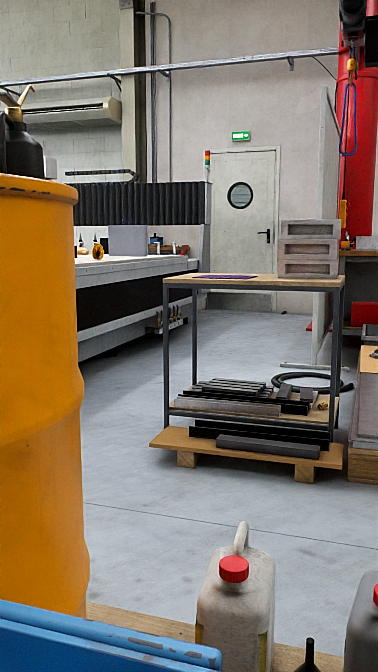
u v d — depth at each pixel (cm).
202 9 709.2
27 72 823.7
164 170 757.6
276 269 731.2
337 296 232.3
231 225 741.4
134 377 393.6
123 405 327.2
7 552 66.3
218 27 706.7
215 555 104.8
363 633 86.1
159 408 321.3
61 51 802.5
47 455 71.2
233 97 714.6
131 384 374.6
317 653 111.3
